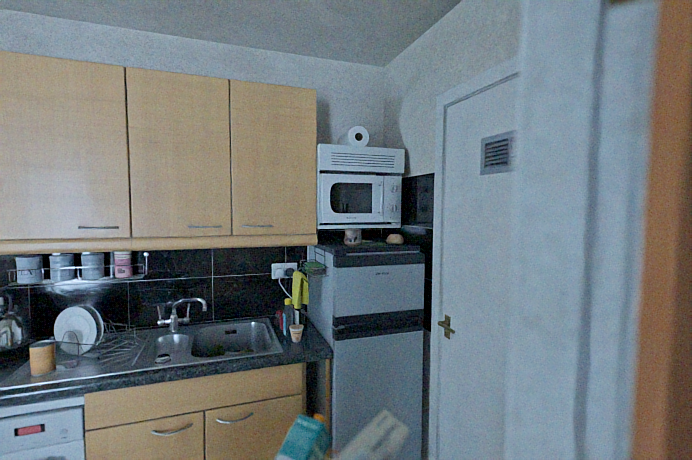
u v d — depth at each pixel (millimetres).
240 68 1966
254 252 2044
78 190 1489
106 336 1756
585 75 393
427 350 1820
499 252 1339
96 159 1502
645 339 377
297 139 1768
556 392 424
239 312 2038
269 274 2079
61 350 1601
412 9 1588
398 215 1933
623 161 389
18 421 1255
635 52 379
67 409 1312
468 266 1507
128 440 1370
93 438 1332
